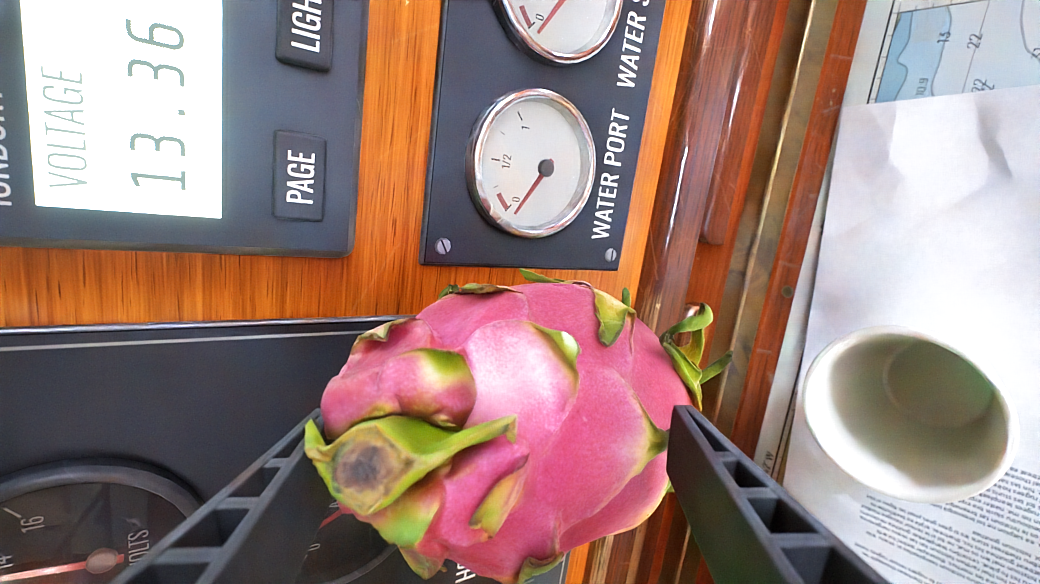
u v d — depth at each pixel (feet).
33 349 0.361
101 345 0.382
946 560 0.913
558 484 0.309
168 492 0.417
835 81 1.037
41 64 0.313
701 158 0.673
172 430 0.424
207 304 0.424
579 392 0.326
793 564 0.220
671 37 0.631
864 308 1.002
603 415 0.332
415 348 0.303
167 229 0.371
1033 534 0.824
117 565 0.424
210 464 0.448
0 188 0.318
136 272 0.391
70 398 0.380
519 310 0.347
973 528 0.882
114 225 0.353
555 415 0.303
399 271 0.511
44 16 0.308
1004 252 0.840
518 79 0.518
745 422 1.211
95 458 0.397
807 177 1.085
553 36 0.525
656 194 0.685
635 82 0.604
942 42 0.901
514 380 0.304
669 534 1.390
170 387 0.415
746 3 0.645
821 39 1.053
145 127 0.348
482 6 0.478
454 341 0.313
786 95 1.111
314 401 0.486
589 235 0.626
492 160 0.522
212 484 0.453
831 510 1.060
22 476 0.367
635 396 0.342
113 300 0.388
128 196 0.353
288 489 0.258
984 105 0.854
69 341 0.371
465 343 0.311
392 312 0.518
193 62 0.354
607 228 0.640
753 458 1.199
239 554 0.212
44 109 0.319
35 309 0.364
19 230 0.327
